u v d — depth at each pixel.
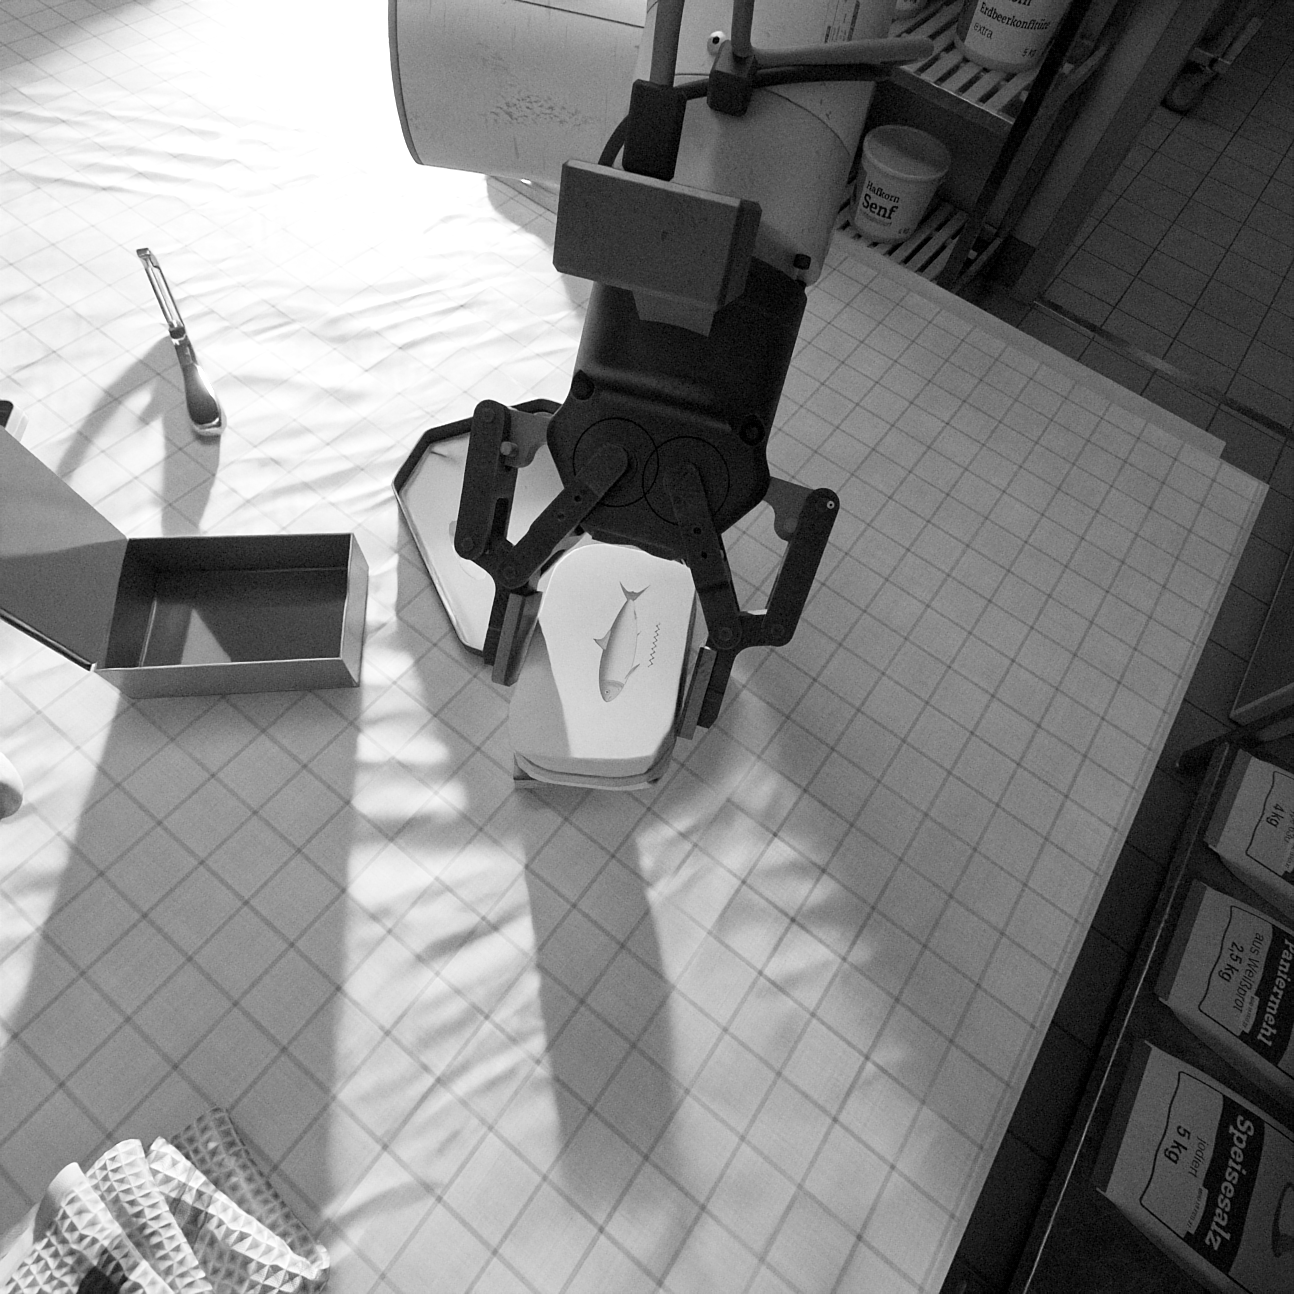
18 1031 0.400
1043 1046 1.285
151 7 0.865
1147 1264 1.021
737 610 0.290
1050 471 0.681
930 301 0.776
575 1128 0.407
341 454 0.601
